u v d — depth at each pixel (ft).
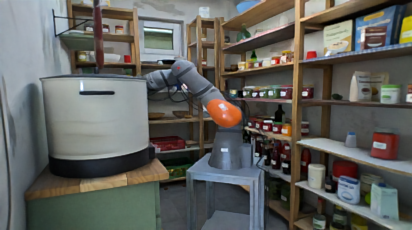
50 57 3.990
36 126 2.900
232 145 4.322
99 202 2.631
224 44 8.593
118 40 7.822
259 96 6.829
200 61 8.154
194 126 9.609
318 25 5.193
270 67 5.904
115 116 2.715
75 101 2.562
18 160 2.235
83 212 2.577
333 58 4.396
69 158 2.645
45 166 3.182
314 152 6.114
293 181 5.425
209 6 9.329
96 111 2.615
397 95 3.552
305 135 5.932
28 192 2.312
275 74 7.279
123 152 2.812
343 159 5.371
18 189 2.210
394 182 4.439
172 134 9.286
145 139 3.135
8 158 1.878
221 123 4.181
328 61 4.849
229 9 9.588
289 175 5.845
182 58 8.470
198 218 6.218
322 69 5.737
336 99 4.916
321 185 5.028
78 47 6.173
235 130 4.502
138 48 7.342
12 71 2.241
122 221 2.749
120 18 7.903
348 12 4.389
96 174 2.679
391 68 4.353
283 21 6.841
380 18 4.089
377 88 4.263
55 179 2.648
